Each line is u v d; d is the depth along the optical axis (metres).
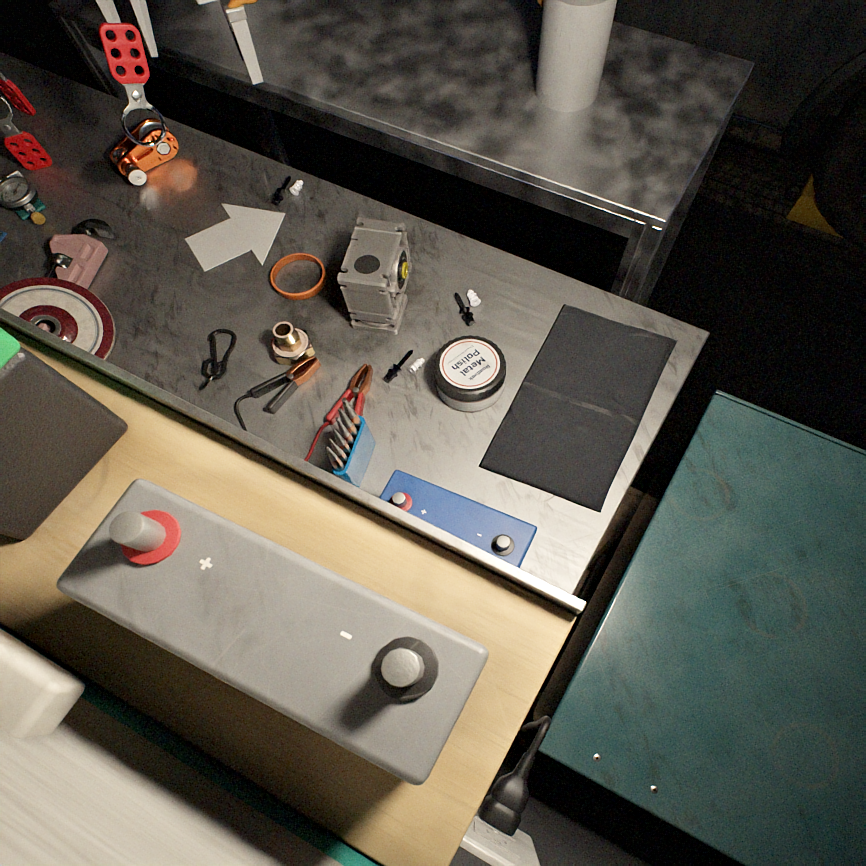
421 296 0.767
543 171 0.811
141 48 0.634
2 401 0.263
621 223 0.816
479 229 1.898
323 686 0.197
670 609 0.619
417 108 0.859
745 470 0.668
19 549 0.319
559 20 0.737
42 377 0.274
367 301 0.695
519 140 0.832
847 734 0.573
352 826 0.269
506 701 0.285
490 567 0.300
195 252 0.801
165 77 2.183
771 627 0.609
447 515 0.557
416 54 0.898
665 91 0.855
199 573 0.211
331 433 0.705
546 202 0.845
